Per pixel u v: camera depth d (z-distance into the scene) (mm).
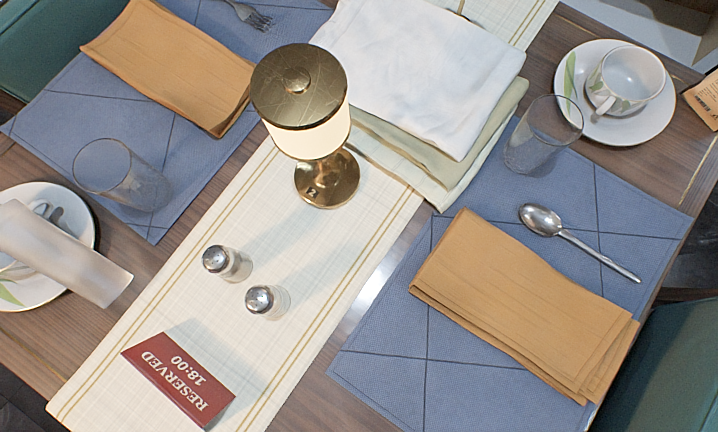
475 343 510
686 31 1423
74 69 610
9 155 580
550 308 510
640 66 563
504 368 502
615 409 617
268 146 579
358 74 580
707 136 579
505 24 626
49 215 526
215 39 623
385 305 523
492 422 487
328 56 340
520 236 543
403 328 515
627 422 568
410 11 605
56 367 509
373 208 556
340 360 506
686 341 556
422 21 600
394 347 510
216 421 491
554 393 495
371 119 558
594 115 578
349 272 534
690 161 570
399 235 547
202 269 537
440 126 545
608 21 1437
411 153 534
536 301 512
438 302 513
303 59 338
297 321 520
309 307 524
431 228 547
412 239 546
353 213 554
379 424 490
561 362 490
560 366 488
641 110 579
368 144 556
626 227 545
